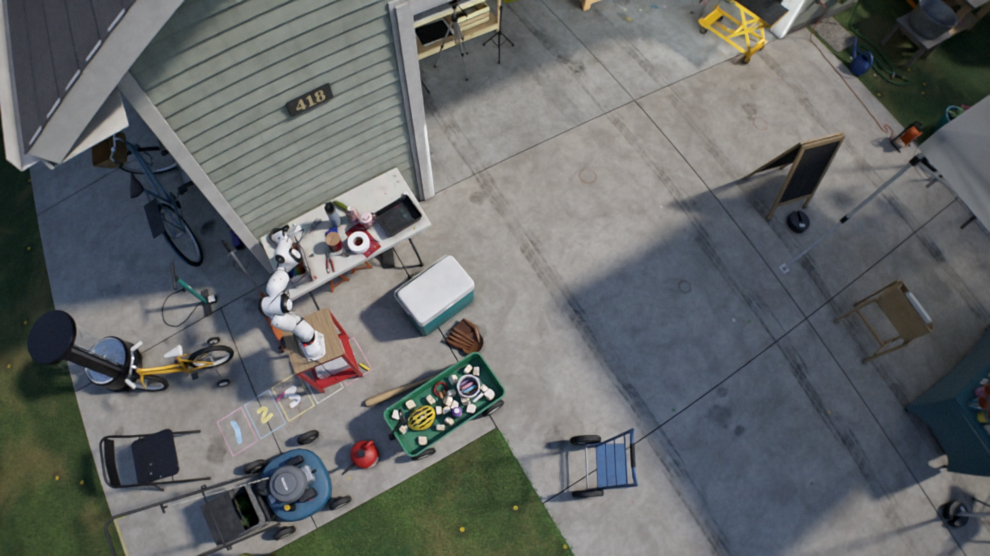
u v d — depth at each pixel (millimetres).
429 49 5435
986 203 2683
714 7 5822
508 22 5807
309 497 3774
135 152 4376
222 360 4349
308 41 2793
